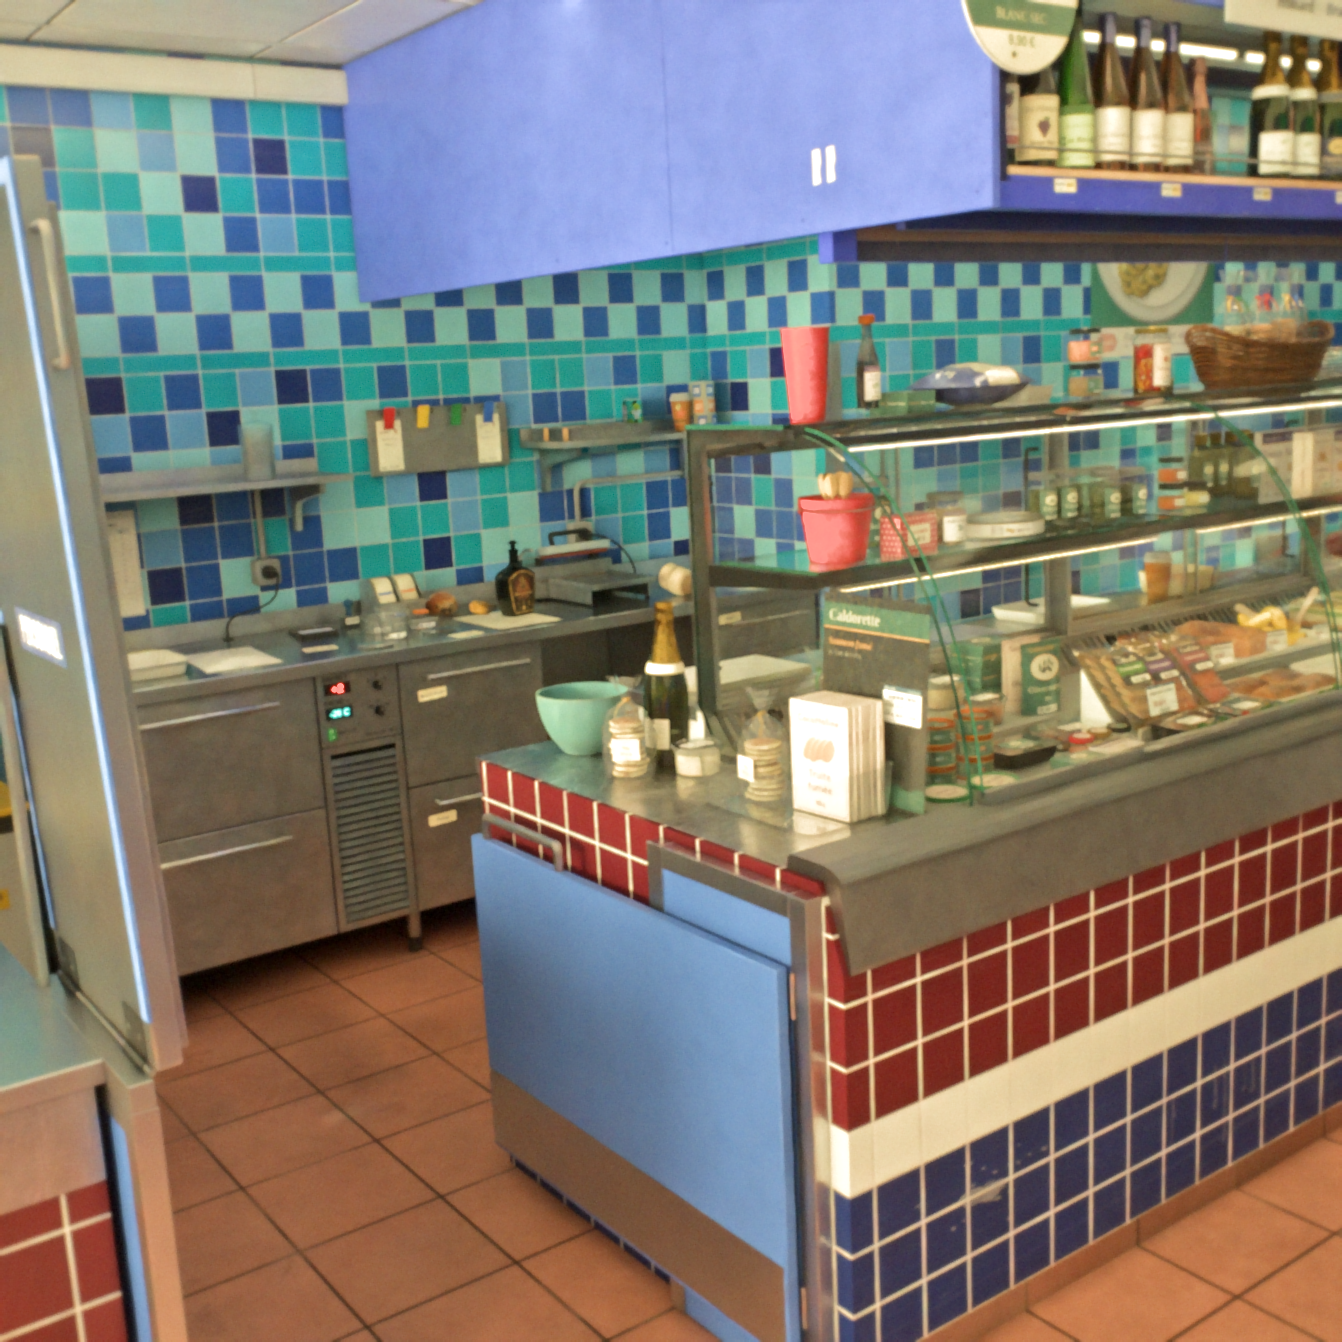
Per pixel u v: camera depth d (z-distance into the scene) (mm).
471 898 4800
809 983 2206
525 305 4897
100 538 1545
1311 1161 3021
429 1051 3719
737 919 2329
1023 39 2535
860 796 2476
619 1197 2687
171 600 4348
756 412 5168
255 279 4373
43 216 1473
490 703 4341
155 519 4293
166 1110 3482
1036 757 2909
